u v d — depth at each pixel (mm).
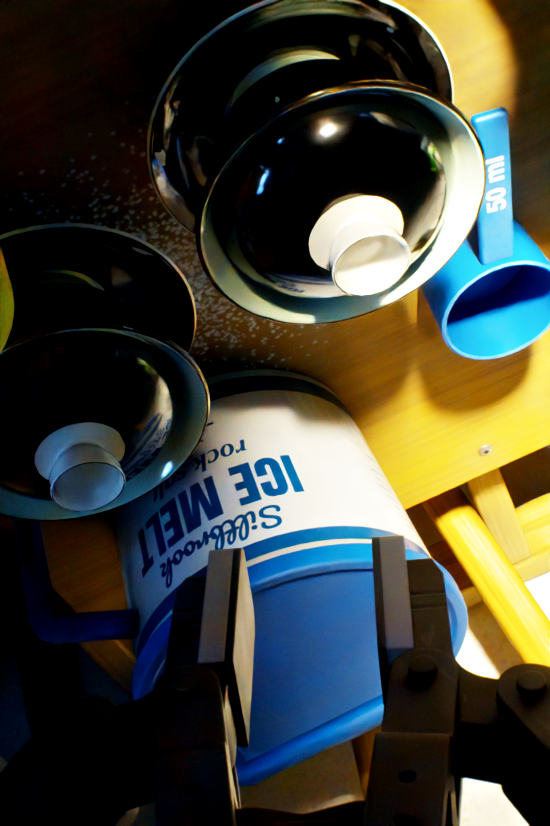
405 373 647
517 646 729
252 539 543
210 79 492
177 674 253
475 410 679
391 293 508
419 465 698
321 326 610
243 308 490
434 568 280
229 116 472
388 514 571
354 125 444
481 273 561
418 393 659
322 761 820
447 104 451
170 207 511
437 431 683
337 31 492
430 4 508
